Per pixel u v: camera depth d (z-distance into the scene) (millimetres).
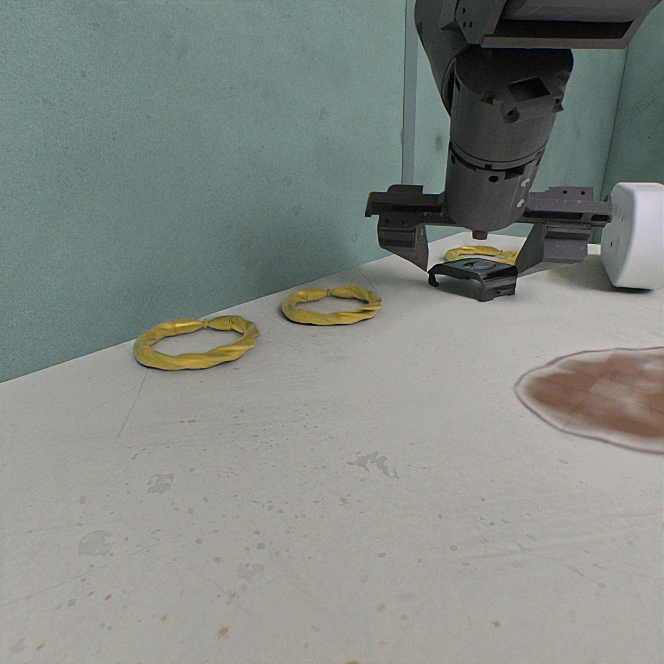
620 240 372
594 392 225
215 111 368
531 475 171
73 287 317
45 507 163
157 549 144
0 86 261
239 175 400
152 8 313
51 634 119
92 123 302
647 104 1297
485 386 235
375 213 351
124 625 121
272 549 143
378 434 199
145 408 226
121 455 191
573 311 334
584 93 1082
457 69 228
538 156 258
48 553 144
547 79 215
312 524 152
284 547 144
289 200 451
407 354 274
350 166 508
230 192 397
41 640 118
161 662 112
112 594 130
